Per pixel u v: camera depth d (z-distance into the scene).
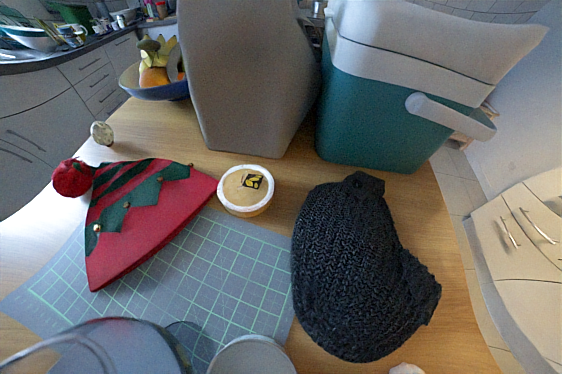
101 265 0.191
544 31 0.126
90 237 0.213
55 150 0.897
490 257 0.874
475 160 1.570
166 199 0.250
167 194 0.254
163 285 0.198
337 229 0.228
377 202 0.269
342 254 0.201
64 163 0.233
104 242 0.206
